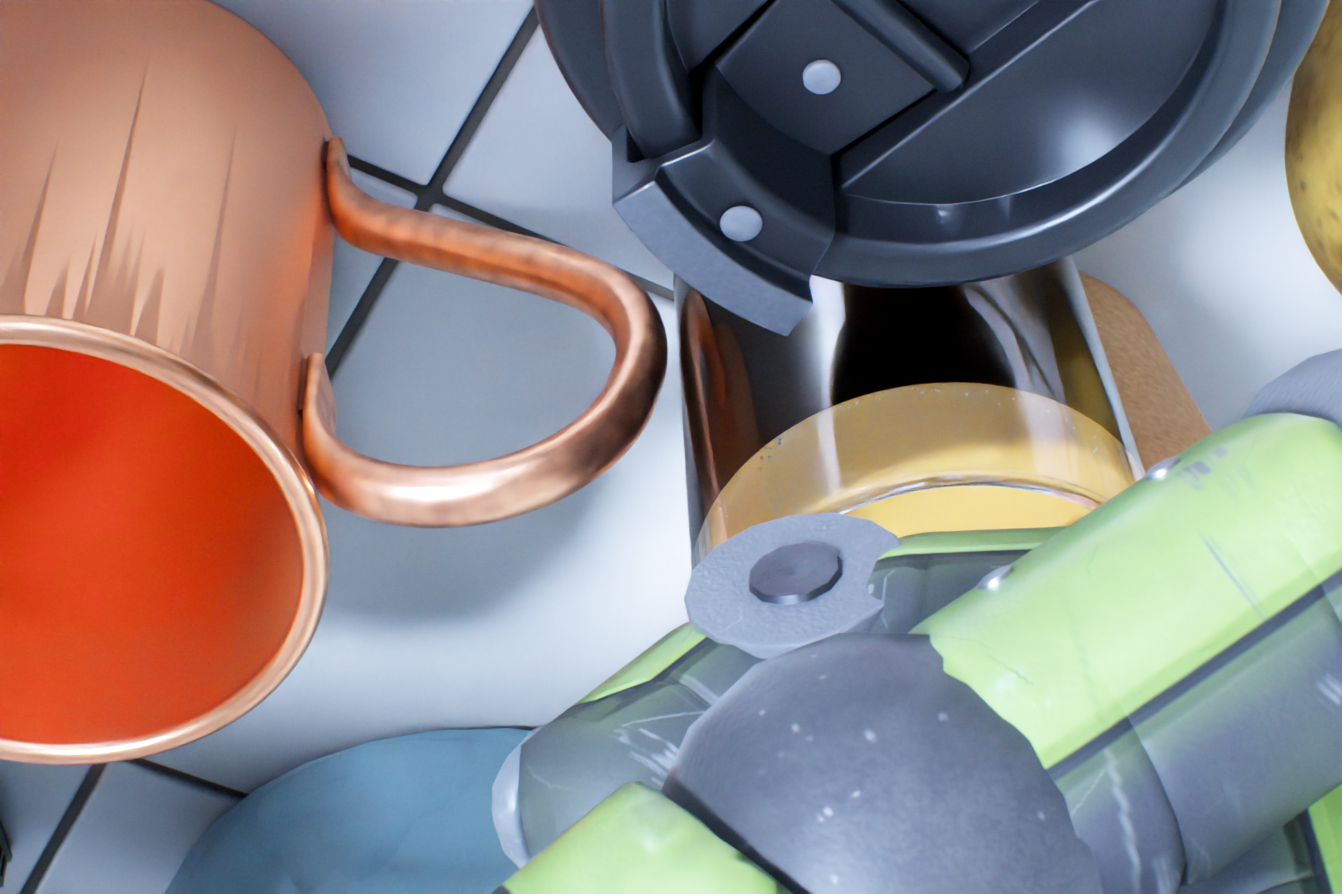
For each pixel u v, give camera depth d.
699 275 0.286
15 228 0.336
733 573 0.159
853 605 0.154
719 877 0.110
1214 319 0.451
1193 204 0.434
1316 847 0.125
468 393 0.454
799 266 0.289
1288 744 0.116
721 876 0.110
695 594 0.158
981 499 0.316
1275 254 0.442
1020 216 0.294
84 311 0.324
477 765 0.491
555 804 0.148
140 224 0.343
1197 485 0.119
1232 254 0.442
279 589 0.364
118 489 0.408
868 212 0.296
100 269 0.332
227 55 0.386
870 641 0.118
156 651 0.377
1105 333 0.423
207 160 0.362
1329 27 0.377
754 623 0.154
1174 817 0.115
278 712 0.503
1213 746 0.114
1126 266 0.442
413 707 0.504
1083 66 0.284
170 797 0.518
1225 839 0.117
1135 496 0.122
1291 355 0.457
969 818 0.111
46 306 0.323
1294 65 0.291
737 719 0.116
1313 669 0.115
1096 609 0.116
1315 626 0.116
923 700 0.113
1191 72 0.283
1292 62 0.291
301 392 0.353
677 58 0.283
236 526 0.390
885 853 0.110
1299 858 0.125
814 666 0.117
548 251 0.373
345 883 0.460
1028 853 0.111
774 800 0.112
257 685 0.356
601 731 0.149
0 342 0.316
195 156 0.361
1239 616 0.115
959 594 0.152
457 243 0.379
